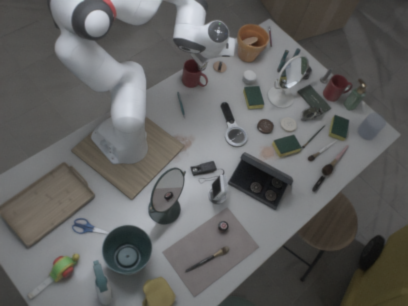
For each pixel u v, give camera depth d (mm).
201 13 1392
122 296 1422
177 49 2981
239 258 1544
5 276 2102
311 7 2908
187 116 1808
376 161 2788
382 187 2699
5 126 2491
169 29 3060
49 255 1448
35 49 2790
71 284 1415
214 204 1633
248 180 1693
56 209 1524
